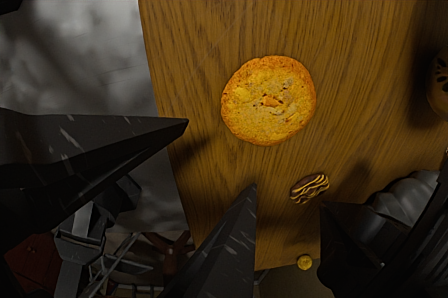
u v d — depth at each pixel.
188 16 0.093
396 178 0.215
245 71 0.111
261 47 0.106
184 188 0.182
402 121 0.148
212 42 0.103
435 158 0.200
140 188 0.430
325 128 0.148
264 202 0.208
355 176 0.196
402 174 0.211
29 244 1.376
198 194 0.190
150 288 3.252
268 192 0.197
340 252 0.105
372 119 0.145
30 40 0.204
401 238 0.068
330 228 0.129
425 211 0.063
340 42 0.103
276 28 0.099
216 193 0.191
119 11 0.209
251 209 0.067
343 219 0.118
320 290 1.213
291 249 0.325
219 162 0.164
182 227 0.564
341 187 0.207
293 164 0.173
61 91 0.268
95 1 0.194
